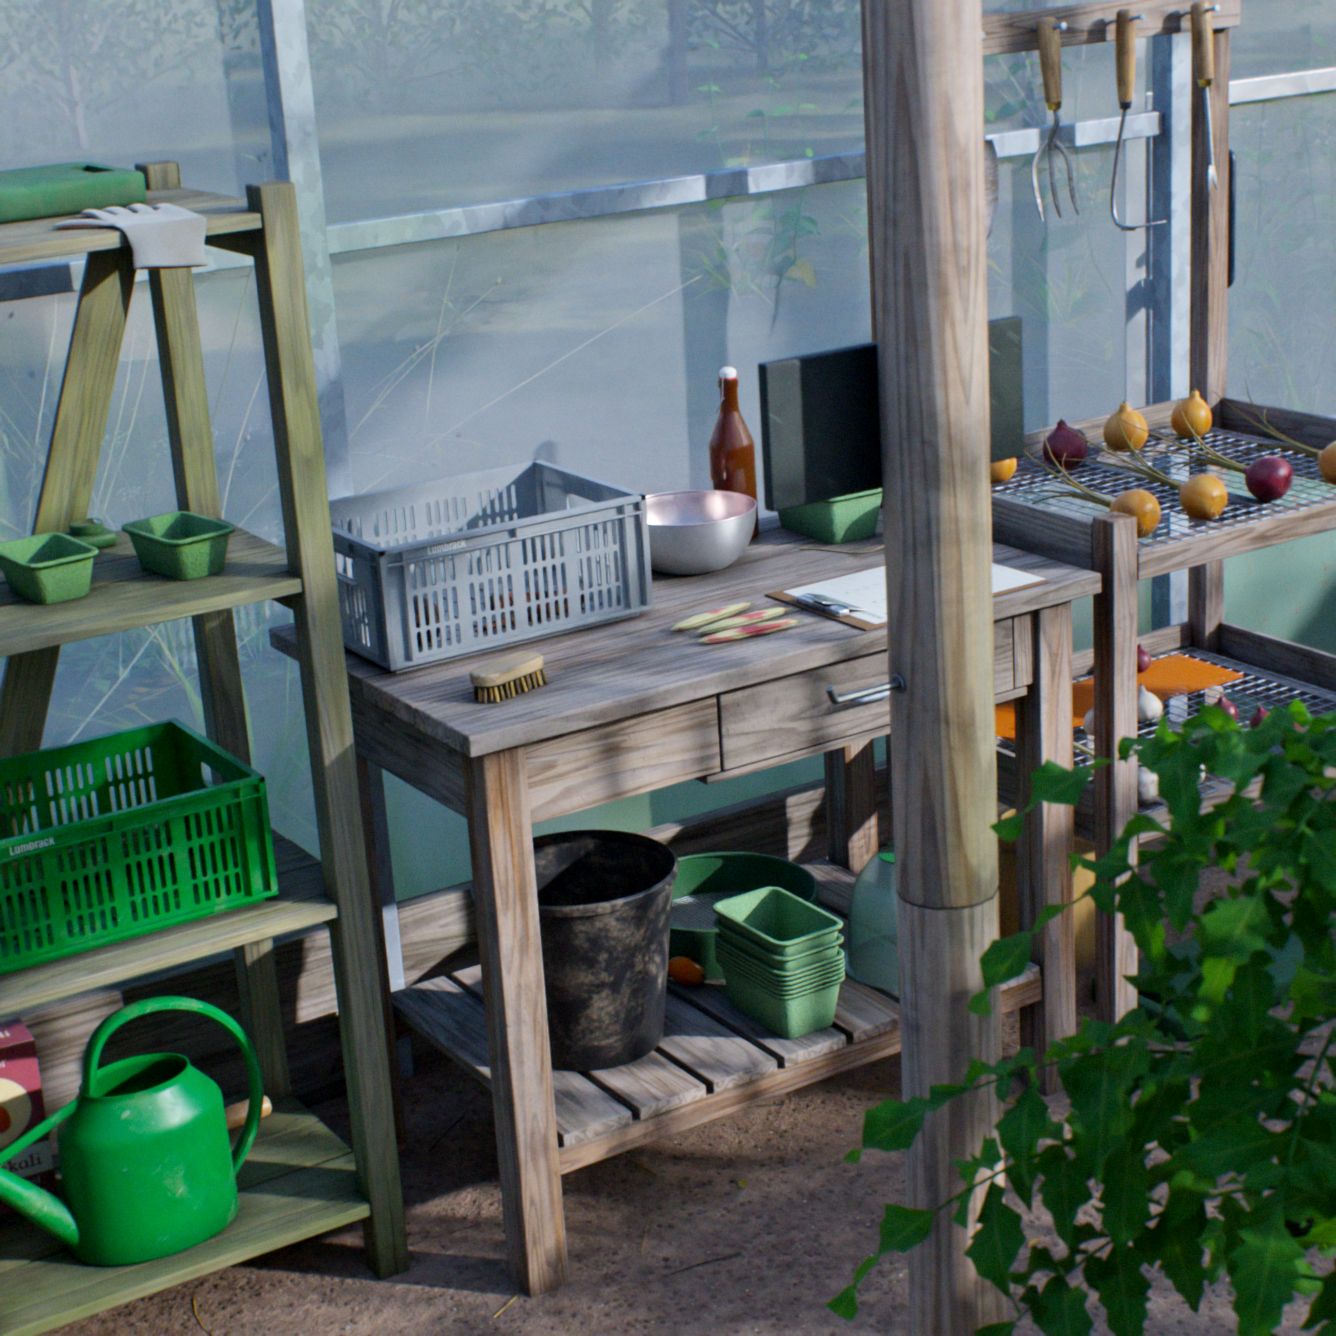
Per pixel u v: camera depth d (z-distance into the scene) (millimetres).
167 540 2986
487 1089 3800
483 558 3225
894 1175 3481
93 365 3210
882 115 1728
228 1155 3224
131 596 2963
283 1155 3400
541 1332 3162
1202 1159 1444
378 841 3724
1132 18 3793
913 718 1858
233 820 3097
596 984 3314
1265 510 3651
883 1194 3433
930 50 1697
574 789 3097
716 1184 3487
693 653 3208
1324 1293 1468
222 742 3386
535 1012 3134
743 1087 3356
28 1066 3253
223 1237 3206
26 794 3237
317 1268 3338
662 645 3255
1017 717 3530
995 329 1881
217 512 3303
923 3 1687
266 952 3501
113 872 3025
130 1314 3258
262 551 3130
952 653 1832
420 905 3802
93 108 19412
